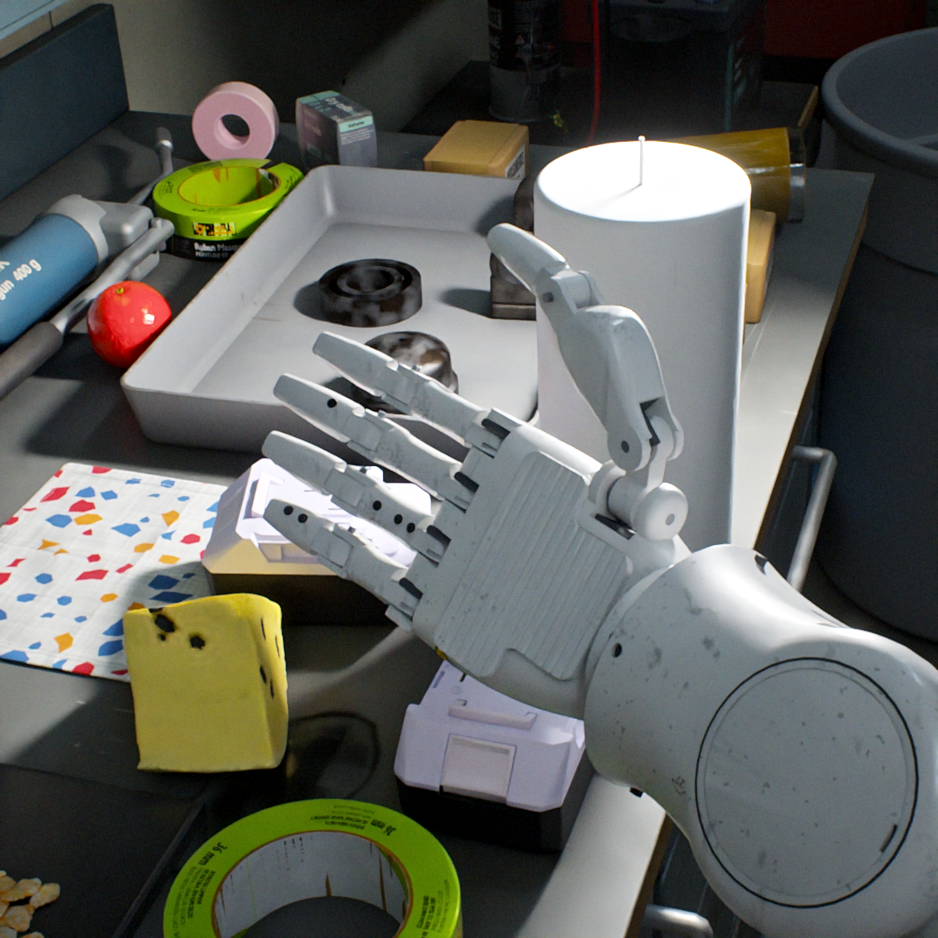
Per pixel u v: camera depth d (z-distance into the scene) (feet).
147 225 4.014
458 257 4.066
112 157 4.747
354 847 2.270
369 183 4.234
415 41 7.513
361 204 4.262
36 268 3.754
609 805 2.465
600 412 1.617
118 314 3.554
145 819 2.432
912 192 6.370
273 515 1.919
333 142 4.350
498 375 3.558
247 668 2.486
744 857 1.318
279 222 4.026
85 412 3.514
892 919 1.248
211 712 2.478
